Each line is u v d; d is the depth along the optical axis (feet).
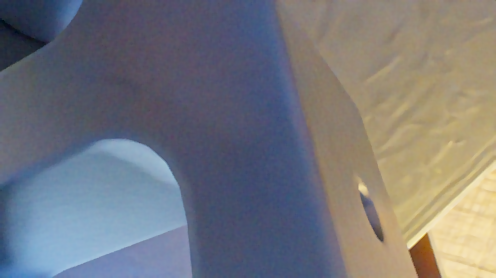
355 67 0.230
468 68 0.221
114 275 0.308
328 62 0.232
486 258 0.438
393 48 0.224
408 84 0.228
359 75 0.231
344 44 0.227
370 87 0.232
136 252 0.297
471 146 0.234
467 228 0.431
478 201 0.419
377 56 0.226
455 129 0.232
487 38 0.215
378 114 0.236
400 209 0.253
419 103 0.231
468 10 0.212
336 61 0.231
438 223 0.434
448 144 0.235
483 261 0.439
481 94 0.224
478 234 0.431
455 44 0.218
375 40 0.224
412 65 0.225
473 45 0.217
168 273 0.299
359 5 0.220
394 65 0.226
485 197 0.417
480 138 0.232
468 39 0.216
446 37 0.218
